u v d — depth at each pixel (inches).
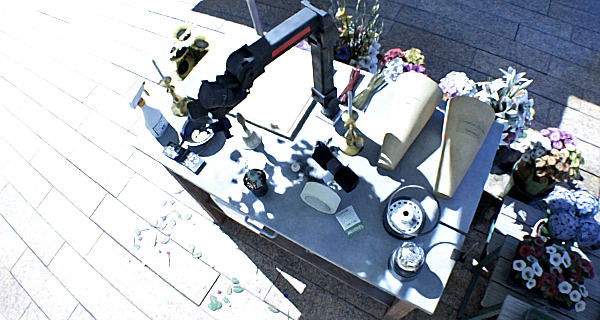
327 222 43.24
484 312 46.01
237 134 51.56
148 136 54.07
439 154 45.16
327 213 43.80
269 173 47.71
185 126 52.06
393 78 75.60
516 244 49.75
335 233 42.42
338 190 44.49
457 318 60.77
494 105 53.42
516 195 67.72
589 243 44.35
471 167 43.55
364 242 41.33
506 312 37.27
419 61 76.33
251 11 71.05
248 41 59.67
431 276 38.11
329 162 41.86
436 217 41.29
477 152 44.39
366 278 39.27
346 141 47.02
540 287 42.32
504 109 53.53
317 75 42.71
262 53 33.22
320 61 40.11
